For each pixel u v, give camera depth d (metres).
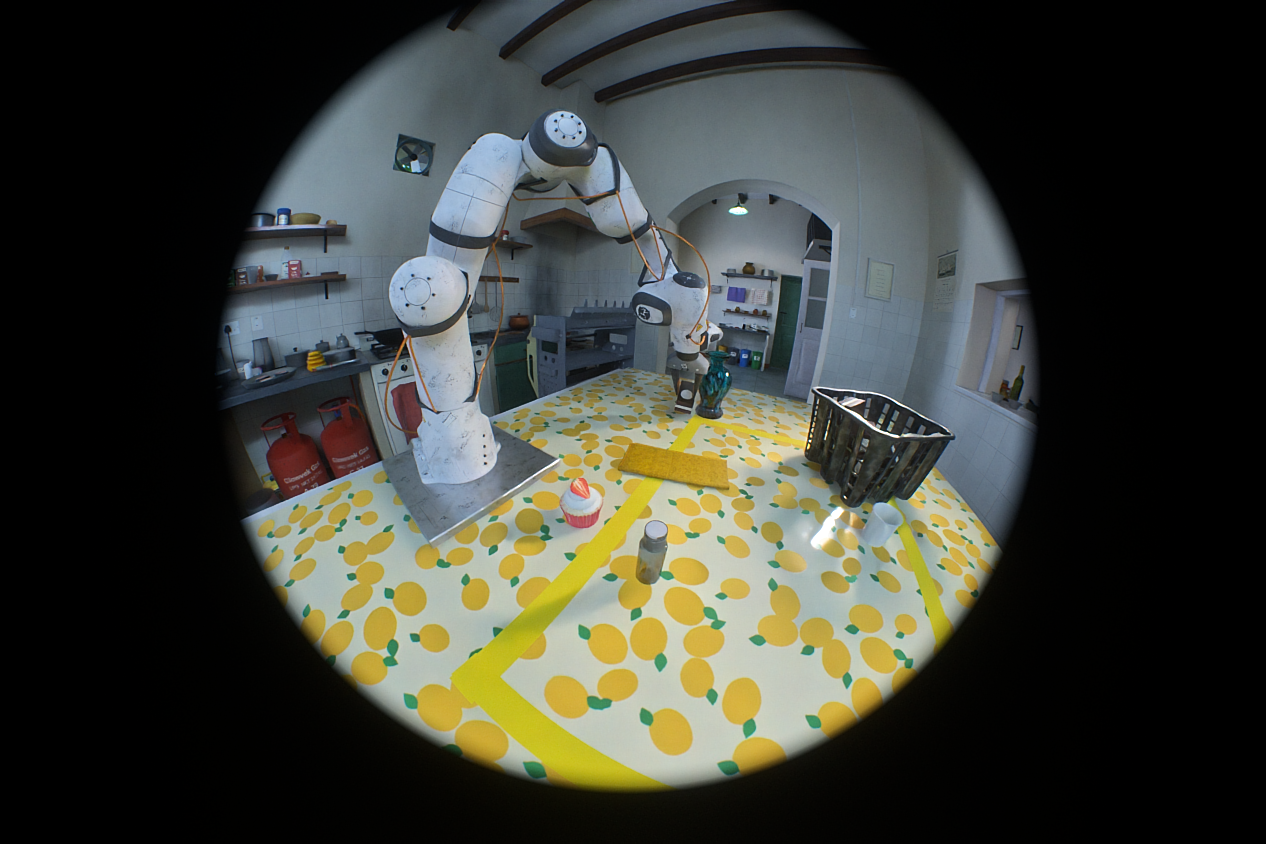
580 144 0.304
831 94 1.084
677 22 0.900
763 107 1.441
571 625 0.212
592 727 0.109
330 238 0.859
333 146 0.626
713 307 5.579
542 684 0.144
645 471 0.499
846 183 1.352
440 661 0.136
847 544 0.295
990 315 0.658
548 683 0.146
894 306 1.422
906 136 0.892
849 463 0.396
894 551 0.253
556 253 2.619
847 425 0.411
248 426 0.568
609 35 1.127
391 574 0.209
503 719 0.102
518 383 1.873
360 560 0.206
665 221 2.256
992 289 0.614
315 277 0.767
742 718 0.109
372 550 0.229
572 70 1.485
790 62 1.094
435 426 0.366
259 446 0.628
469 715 0.096
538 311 2.601
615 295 2.744
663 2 0.756
